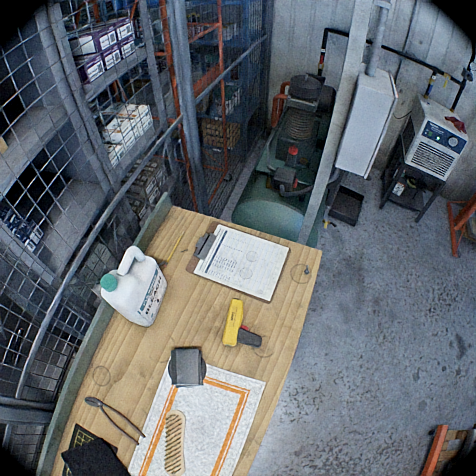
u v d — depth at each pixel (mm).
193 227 1093
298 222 1414
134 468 634
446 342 1642
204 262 1012
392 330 1736
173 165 1247
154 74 839
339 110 670
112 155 879
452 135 1390
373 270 1978
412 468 1163
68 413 702
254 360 843
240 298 949
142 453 667
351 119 611
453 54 1197
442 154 1555
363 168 722
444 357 1584
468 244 2085
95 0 727
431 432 1255
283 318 912
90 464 598
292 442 1393
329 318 1806
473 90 1328
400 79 1658
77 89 527
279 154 1453
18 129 552
